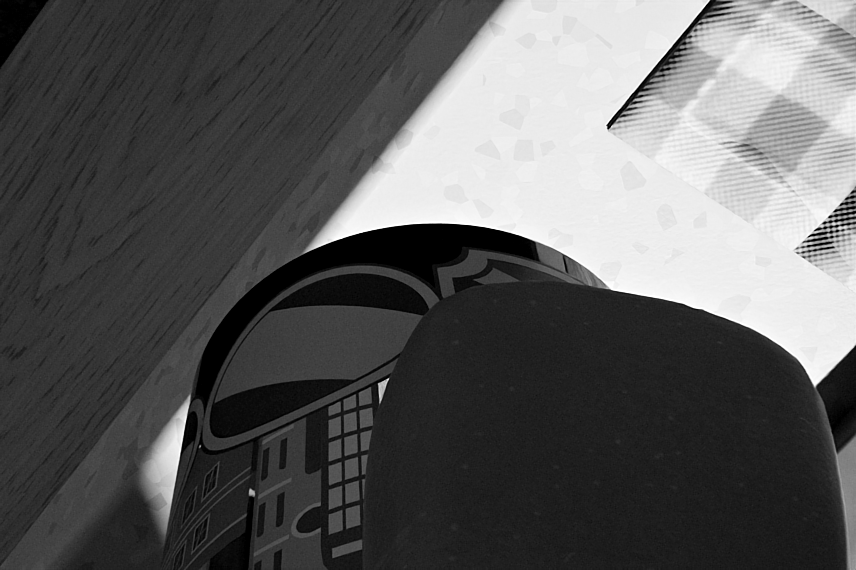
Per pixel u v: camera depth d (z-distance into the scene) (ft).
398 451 0.409
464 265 0.543
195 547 0.500
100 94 3.215
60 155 3.256
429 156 1.385
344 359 0.517
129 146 3.256
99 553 1.506
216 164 3.278
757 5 1.350
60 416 3.458
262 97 3.234
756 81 1.373
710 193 1.407
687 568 0.394
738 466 0.413
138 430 1.496
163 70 3.205
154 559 1.511
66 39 3.173
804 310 1.453
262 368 0.532
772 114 1.384
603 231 1.417
